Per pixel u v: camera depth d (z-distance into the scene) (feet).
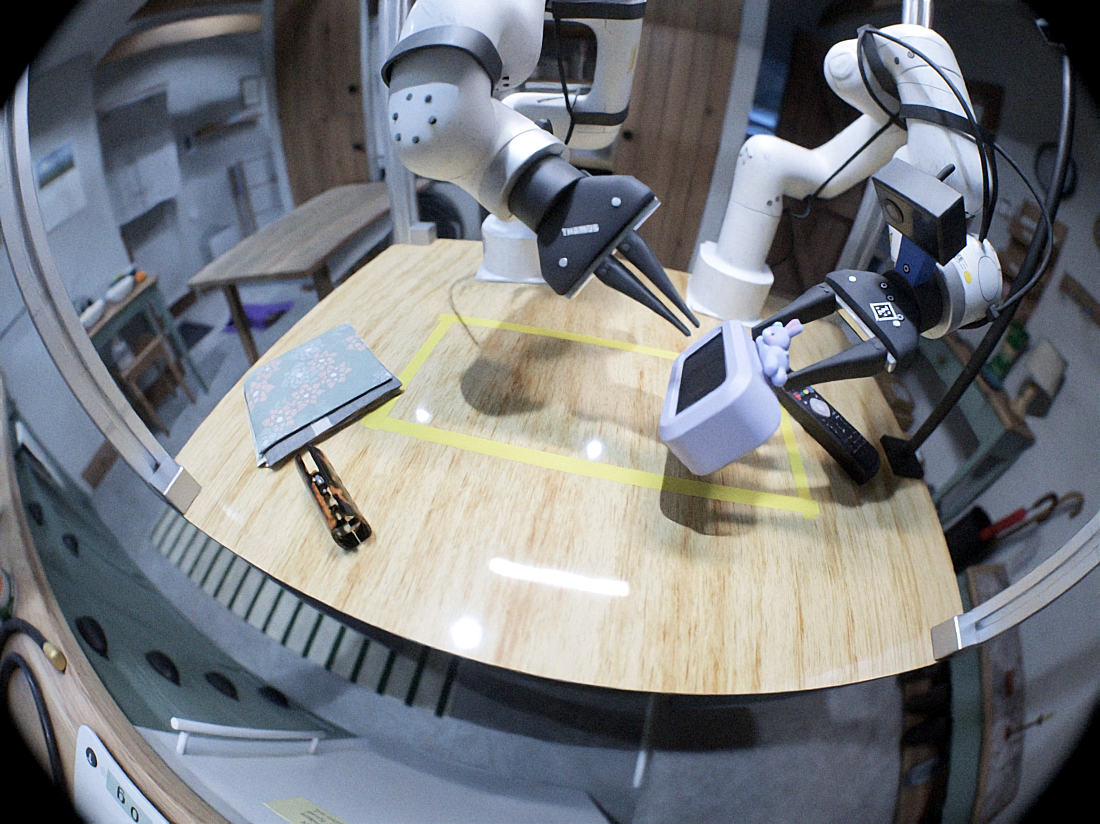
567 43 4.901
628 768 2.224
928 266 0.541
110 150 2.595
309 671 2.535
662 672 0.672
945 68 0.303
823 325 1.868
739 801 1.841
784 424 1.240
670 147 4.368
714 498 1.007
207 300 7.366
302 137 4.878
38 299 0.242
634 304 1.754
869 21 2.612
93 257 2.481
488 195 0.775
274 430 0.989
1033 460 1.798
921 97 0.426
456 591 0.785
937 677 2.083
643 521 0.949
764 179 1.257
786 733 2.288
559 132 1.347
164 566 2.778
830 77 0.706
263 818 0.366
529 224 0.817
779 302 1.992
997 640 1.283
